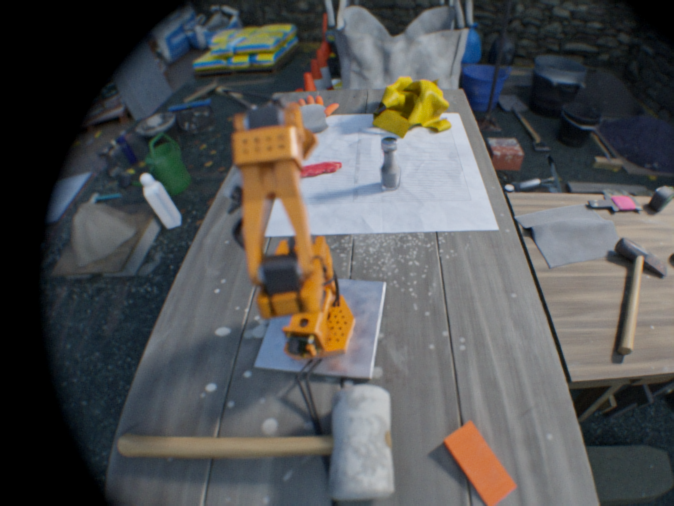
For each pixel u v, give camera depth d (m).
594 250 0.798
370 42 1.829
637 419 1.227
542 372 0.436
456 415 0.401
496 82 2.322
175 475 0.347
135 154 2.408
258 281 0.264
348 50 1.869
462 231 0.598
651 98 3.077
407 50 1.862
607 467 1.048
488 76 2.817
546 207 0.895
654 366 0.610
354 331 0.459
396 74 1.959
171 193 2.028
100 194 2.093
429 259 0.556
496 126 2.574
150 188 1.627
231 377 0.430
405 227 0.602
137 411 0.389
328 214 0.620
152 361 0.433
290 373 0.431
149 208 1.794
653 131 2.327
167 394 0.406
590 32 3.242
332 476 0.312
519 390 0.421
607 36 3.242
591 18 3.123
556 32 3.350
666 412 1.239
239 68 3.290
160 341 0.453
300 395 0.413
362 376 0.420
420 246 0.574
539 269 0.758
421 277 0.532
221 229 0.596
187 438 0.345
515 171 2.232
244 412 0.398
